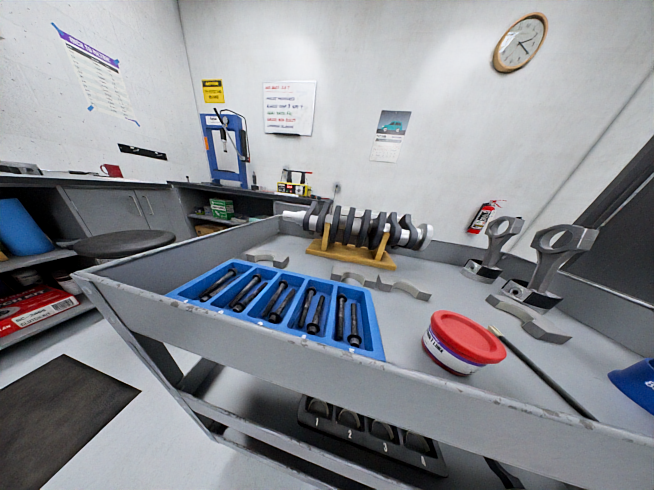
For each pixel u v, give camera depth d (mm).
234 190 1499
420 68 1263
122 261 190
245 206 2197
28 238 703
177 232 1295
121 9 1124
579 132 1204
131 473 485
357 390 126
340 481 438
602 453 92
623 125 1083
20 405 577
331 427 318
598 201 1136
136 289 145
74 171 1016
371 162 1647
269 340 123
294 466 454
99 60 1085
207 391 369
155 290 237
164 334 171
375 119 1480
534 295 314
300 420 323
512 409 93
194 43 1535
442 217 1720
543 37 1029
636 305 259
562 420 88
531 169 1372
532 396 172
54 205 771
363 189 1785
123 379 706
